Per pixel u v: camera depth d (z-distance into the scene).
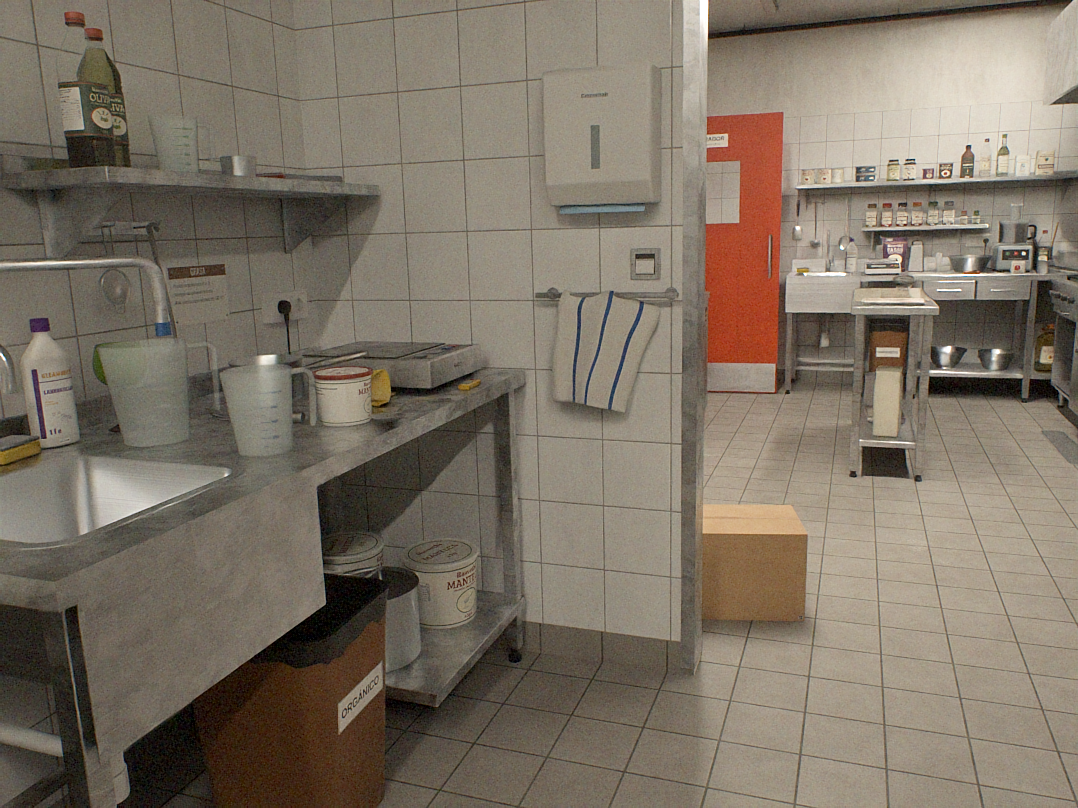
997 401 6.195
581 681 2.539
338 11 2.518
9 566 1.105
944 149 6.485
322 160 2.632
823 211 6.855
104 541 1.187
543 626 2.695
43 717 1.861
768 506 3.103
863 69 6.561
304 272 2.671
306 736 1.755
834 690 2.452
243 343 2.418
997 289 6.017
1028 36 6.167
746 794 2.017
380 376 2.165
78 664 1.119
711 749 2.194
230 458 1.613
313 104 2.605
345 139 2.592
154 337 2.110
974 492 4.172
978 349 6.677
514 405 2.578
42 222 1.799
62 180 1.662
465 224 2.516
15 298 1.757
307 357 2.308
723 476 4.552
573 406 2.515
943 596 3.039
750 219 6.457
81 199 1.768
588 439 2.520
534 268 2.472
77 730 1.128
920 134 6.519
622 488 2.515
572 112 2.215
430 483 2.730
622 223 2.361
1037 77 6.197
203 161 2.242
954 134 6.443
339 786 1.822
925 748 2.173
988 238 6.469
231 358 2.374
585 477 2.547
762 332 6.598
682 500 2.459
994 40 6.241
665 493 2.473
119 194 1.733
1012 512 3.877
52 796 1.891
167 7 2.104
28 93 1.765
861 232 6.792
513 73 2.380
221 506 1.327
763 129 6.307
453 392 2.207
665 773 2.103
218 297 2.310
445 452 2.690
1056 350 5.925
